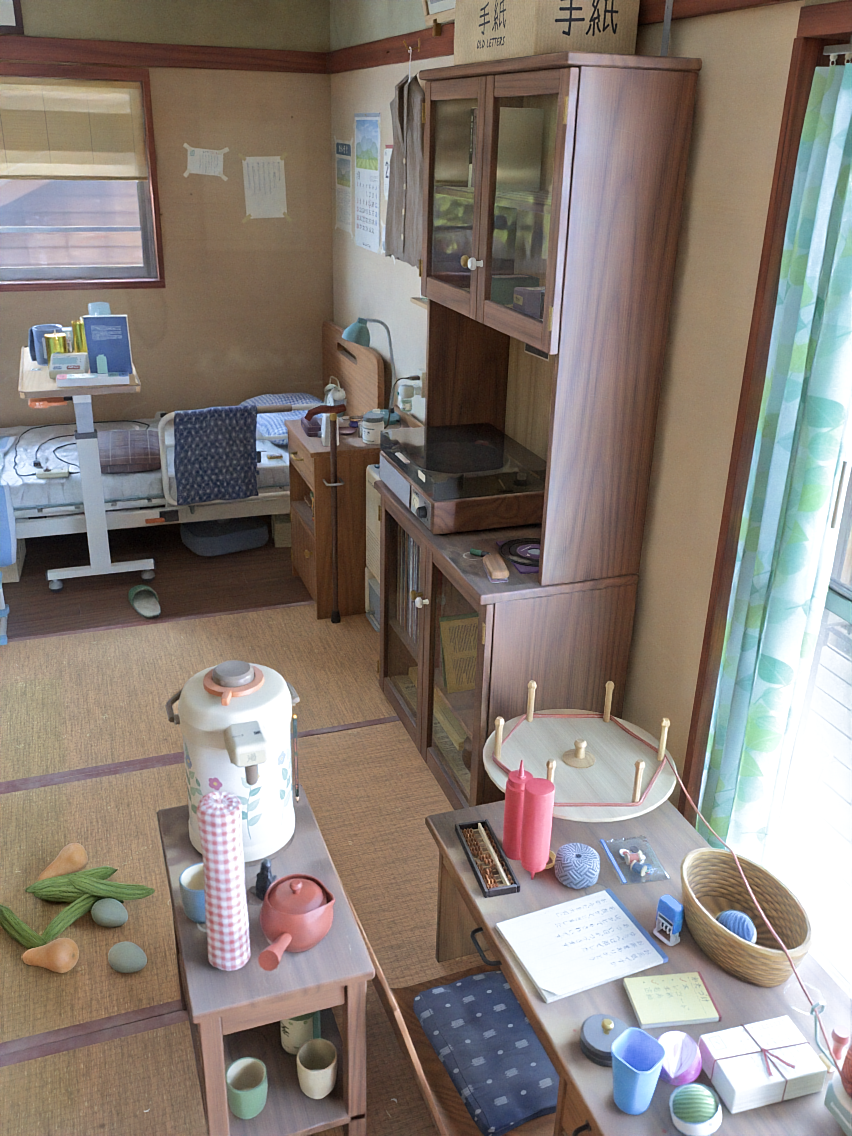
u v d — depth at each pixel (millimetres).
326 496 3380
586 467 2100
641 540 2221
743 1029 1480
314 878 1544
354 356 4408
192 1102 1787
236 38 4098
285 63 4175
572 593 2213
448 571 2357
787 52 1672
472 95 2185
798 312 1740
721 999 1589
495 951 1692
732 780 2076
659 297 2004
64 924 2138
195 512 3831
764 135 1748
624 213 1910
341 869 2358
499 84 2052
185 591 3740
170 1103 1784
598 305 1965
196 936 1535
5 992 2001
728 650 2013
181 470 3684
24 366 3727
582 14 1939
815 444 1739
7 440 4066
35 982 2026
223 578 3855
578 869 1788
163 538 4211
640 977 1612
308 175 4396
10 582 3773
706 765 2176
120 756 2756
